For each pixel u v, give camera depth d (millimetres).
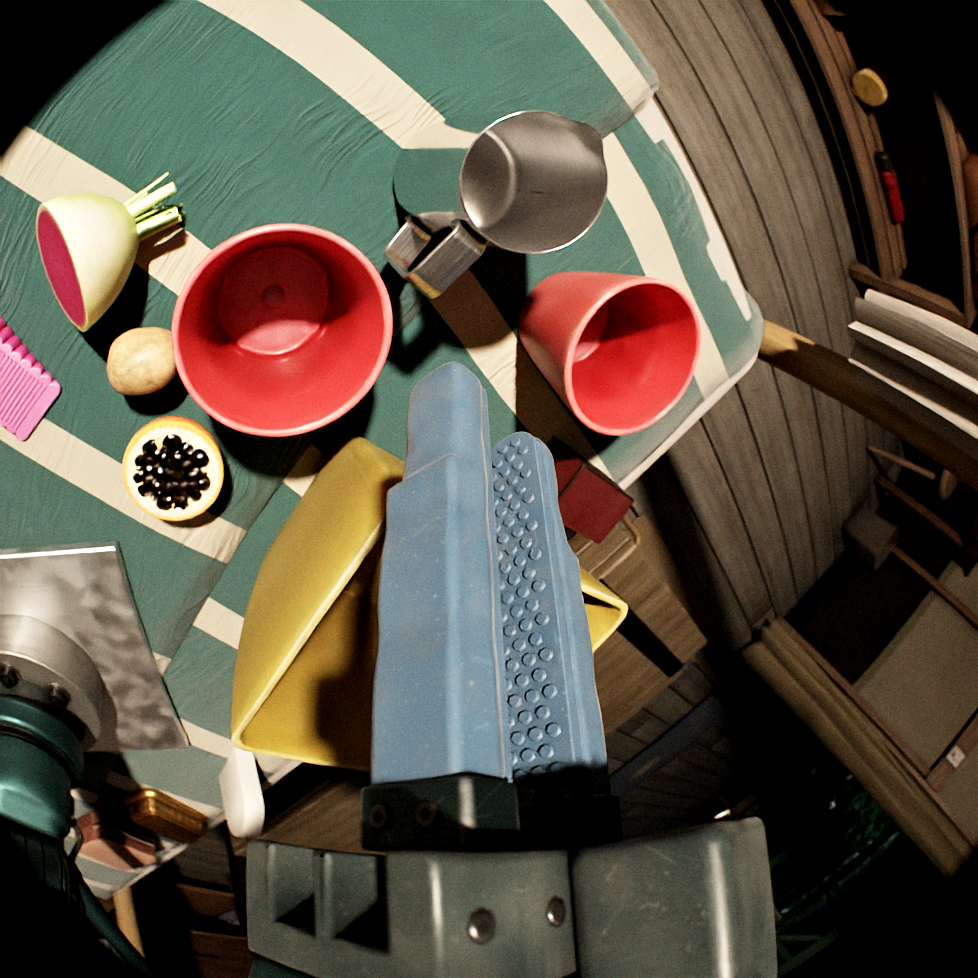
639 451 509
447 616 84
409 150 266
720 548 1721
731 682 2484
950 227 1109
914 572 1999
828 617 2190
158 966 968
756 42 803
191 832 499
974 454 330
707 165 963
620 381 390
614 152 339
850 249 1276
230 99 221
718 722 2777
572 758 94
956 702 1543
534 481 139
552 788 92
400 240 295
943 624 1771
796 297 1278
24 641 286
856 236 1259
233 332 298
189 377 223
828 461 1788
